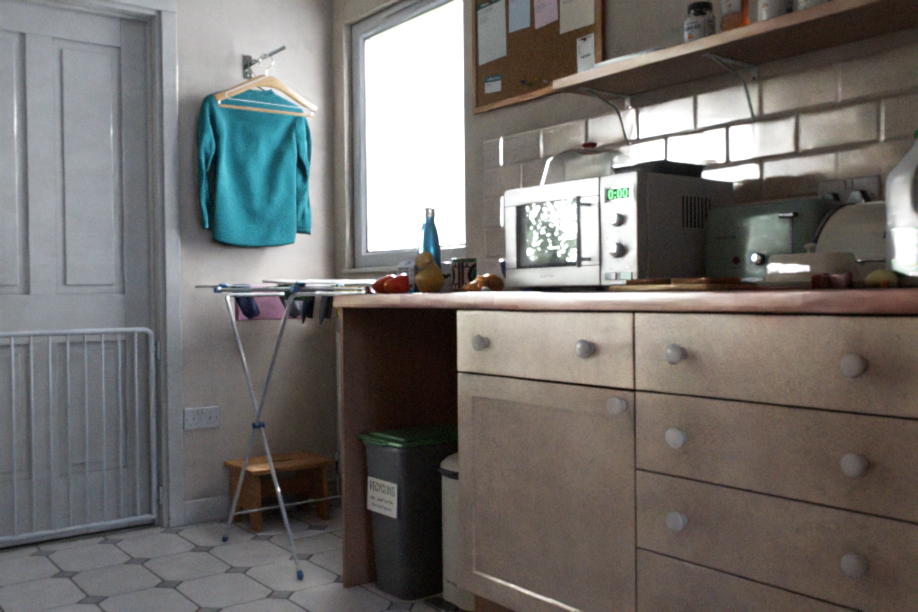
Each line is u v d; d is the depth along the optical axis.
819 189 2.094
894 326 1.391
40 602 2.670
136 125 3.517
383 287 2.677
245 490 3.515
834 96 2.071
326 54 3.930
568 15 2.752
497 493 2.180
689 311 1.682
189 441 3.566
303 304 3.371
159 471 3.531
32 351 3.293
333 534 3.399
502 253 3.030
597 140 2.670
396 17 3.608
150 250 3.531
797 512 1.529
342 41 3.874
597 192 2.094
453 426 2.868
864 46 2.020
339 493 3.847
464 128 3.198
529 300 2.037
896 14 1.836
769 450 1.571
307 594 2.716
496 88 3.032
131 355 3.510
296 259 3.847
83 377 3.406
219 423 3.641
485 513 2.219
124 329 3.421
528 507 2.090
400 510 2.632
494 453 2.187
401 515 2.631
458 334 2.285
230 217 3.576
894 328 1.391
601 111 2.666
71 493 3.378
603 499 1.899
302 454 3.754
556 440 2.011
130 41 3.501
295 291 2.785
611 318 1.864
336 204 3.940
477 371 2.226
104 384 3.453
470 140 3.172
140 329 3.457
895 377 1.391
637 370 1.810
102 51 3.449
